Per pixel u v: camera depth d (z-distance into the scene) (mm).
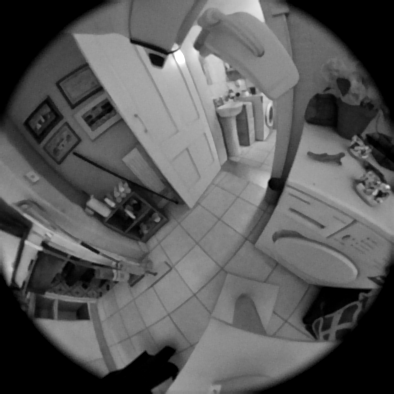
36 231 267
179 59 553
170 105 705
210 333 118
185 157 1024
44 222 316
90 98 491
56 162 487
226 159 1677
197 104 893
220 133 1348
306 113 266
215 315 522
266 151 1493
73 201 585
